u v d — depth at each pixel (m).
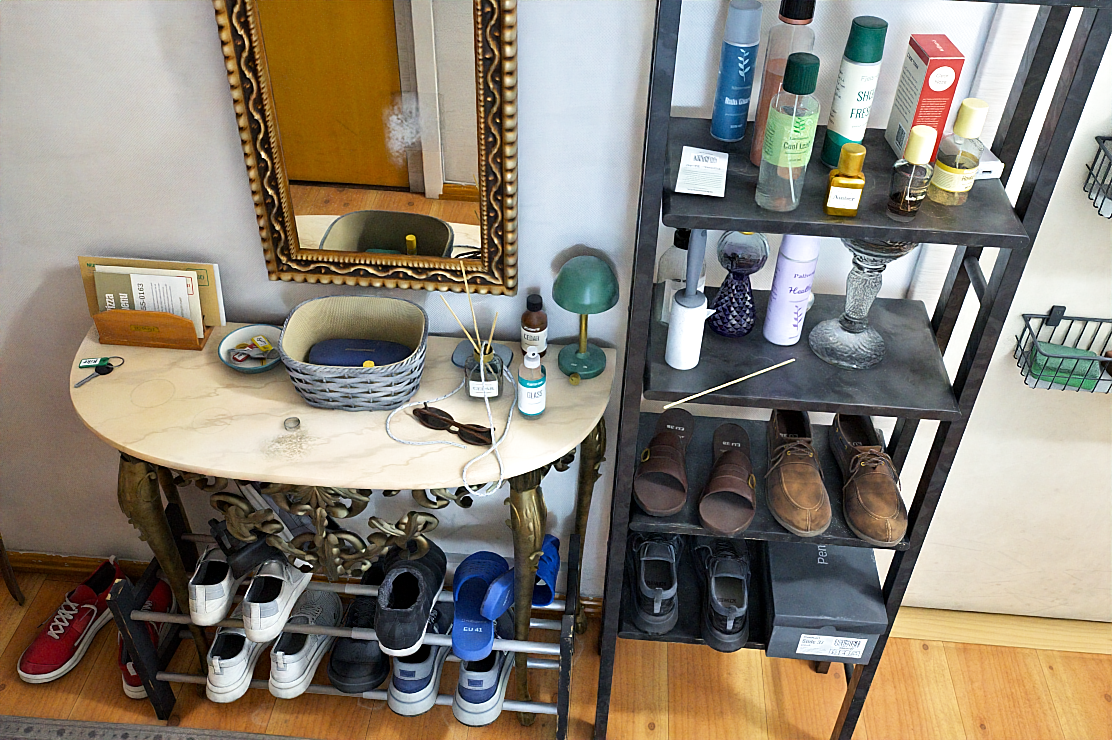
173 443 1.474
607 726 1.960
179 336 1.616
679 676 2.047
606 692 1.817
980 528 1.992
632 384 1.378
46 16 1.381
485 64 1.350
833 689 2.033
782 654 1.671
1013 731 1.972
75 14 1.376
